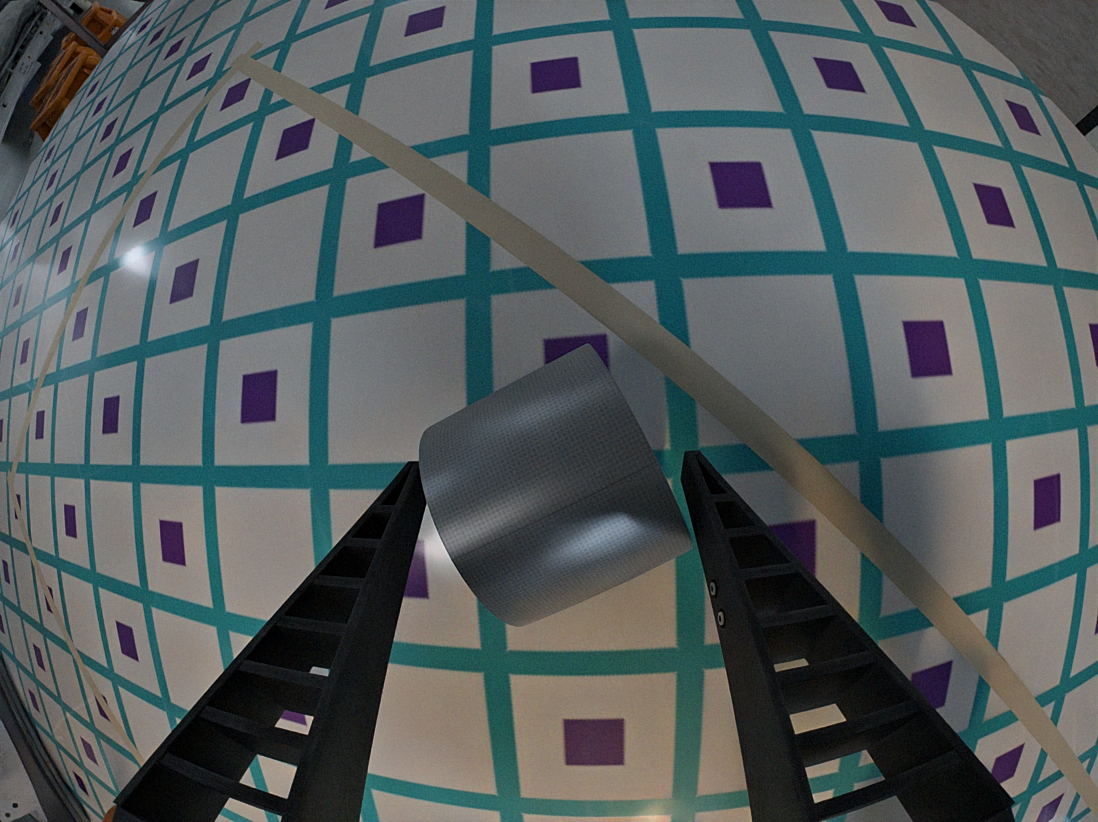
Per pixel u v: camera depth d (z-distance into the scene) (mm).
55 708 194
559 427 98
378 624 79
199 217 202
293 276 184
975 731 116
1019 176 140
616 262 163
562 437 97
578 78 176
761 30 168
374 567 84
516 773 146
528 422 101
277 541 171
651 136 168
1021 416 131
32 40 1505
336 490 169
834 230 153
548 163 172
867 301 148
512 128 177
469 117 181
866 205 152
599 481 94
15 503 219
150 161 224
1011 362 134
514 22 187
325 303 179
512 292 168
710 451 151
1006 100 143
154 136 228
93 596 189
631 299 161
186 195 208
